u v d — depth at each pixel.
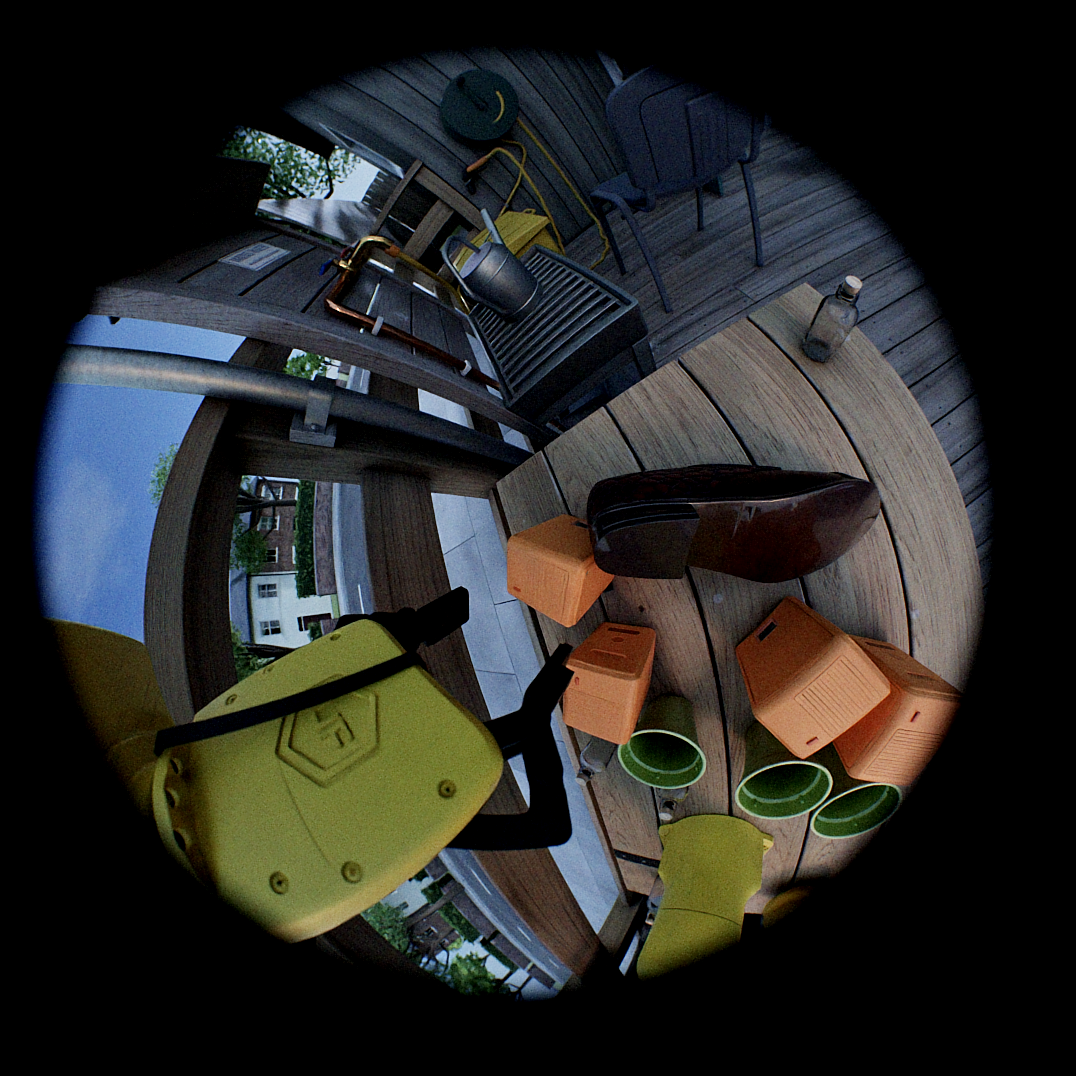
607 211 0.668
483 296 0.437
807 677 0.060
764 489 0.109
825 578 0.105
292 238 0.189
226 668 0.106
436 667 0.257
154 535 0.058
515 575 0.223
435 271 1.415
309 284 0.215
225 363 0.102
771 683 0.083
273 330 0.162
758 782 0.075
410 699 0.062
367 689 0.062
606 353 0.407
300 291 0.198
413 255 0.806
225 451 0.140
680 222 0.450
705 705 0.170
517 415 0.550
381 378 0.390
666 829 0.132
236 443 0.152
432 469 0.370
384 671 0.069
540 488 0.349
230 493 0.166
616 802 0.205
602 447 0.282
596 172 0.425
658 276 0.490
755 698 0.087
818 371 0.095
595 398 0.690
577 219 0.731
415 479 0.365
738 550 0.131
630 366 0.636
